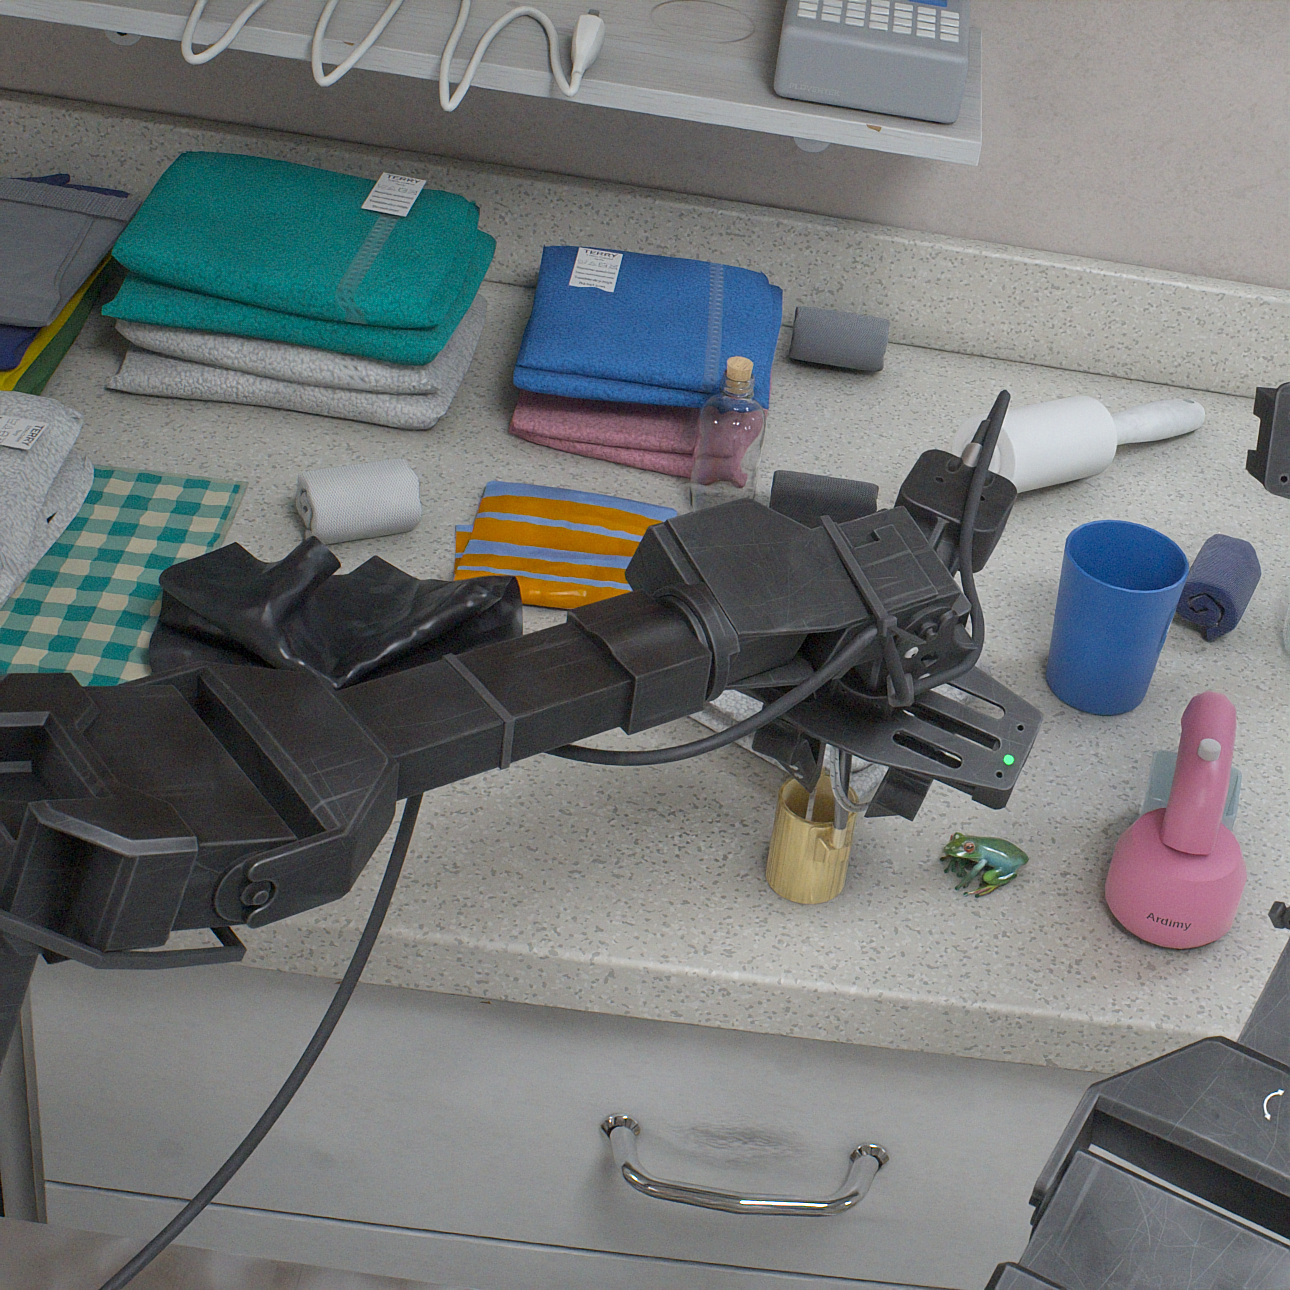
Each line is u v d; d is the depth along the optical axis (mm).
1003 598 1453
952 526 1074
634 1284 1302
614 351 1474
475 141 1615
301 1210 1263
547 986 1147
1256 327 1687
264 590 1224
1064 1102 1238
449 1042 1200
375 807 789
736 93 1427
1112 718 1376
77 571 1295
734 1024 1165
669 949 1154
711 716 1296
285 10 1404
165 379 1440
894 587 952
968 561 1051
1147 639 1349
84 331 1495
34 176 1586
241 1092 1215
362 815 778
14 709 747
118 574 1300
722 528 931
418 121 1606
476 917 1145
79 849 729
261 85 1587
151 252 1407
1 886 720
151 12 1370
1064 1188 659
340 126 1605
